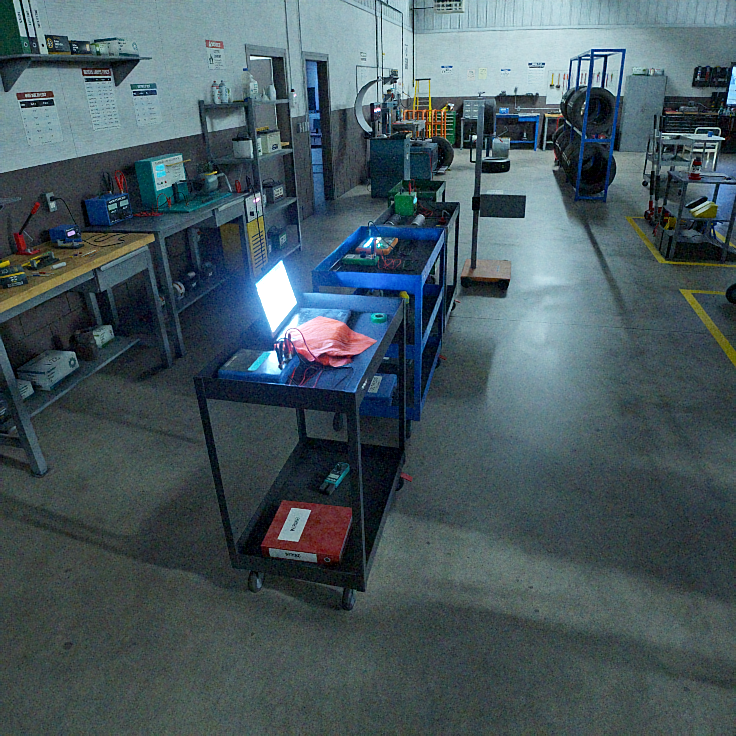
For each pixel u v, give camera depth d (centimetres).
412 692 169.5
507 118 1480.0
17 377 325.0
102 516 244.9
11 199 288.7
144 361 385.3
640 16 1301.9
